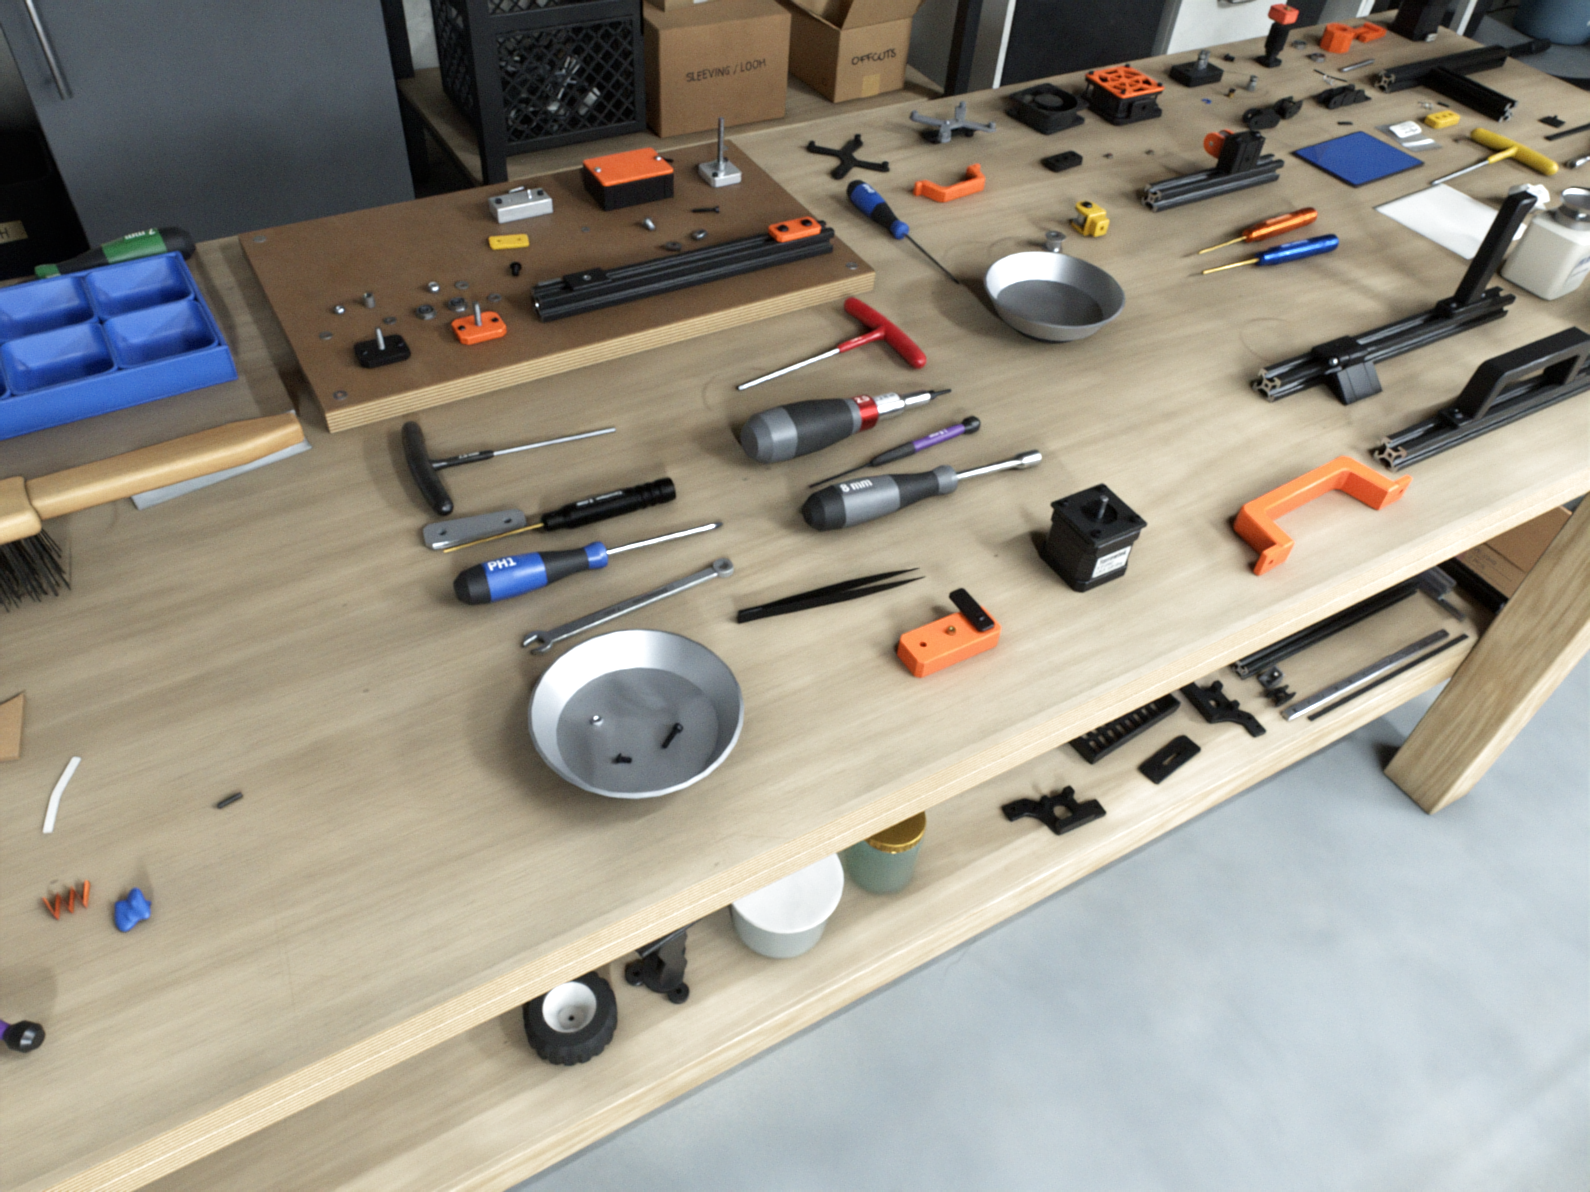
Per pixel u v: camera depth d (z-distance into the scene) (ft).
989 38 9.090
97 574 2.265
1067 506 2.370
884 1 8.349
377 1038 1.699
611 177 3.195
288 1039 1.677
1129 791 4.409
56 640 2.147
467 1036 3.608
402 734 2.054
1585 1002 5.015
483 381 2.712
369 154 6.773
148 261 2.861
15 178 7.391
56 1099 1.601
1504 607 4.936
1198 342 3.083
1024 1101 4.566
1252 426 2.843
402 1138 3.393
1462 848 5.518
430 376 2.668
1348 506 2.658
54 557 2.288
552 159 7.888
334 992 1.728
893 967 4.027
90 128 5.978
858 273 3.096
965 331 3.046
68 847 1.862
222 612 2.220
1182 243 3.442
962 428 2.720
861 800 2.022
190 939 1.770
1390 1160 4.505
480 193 3.253
